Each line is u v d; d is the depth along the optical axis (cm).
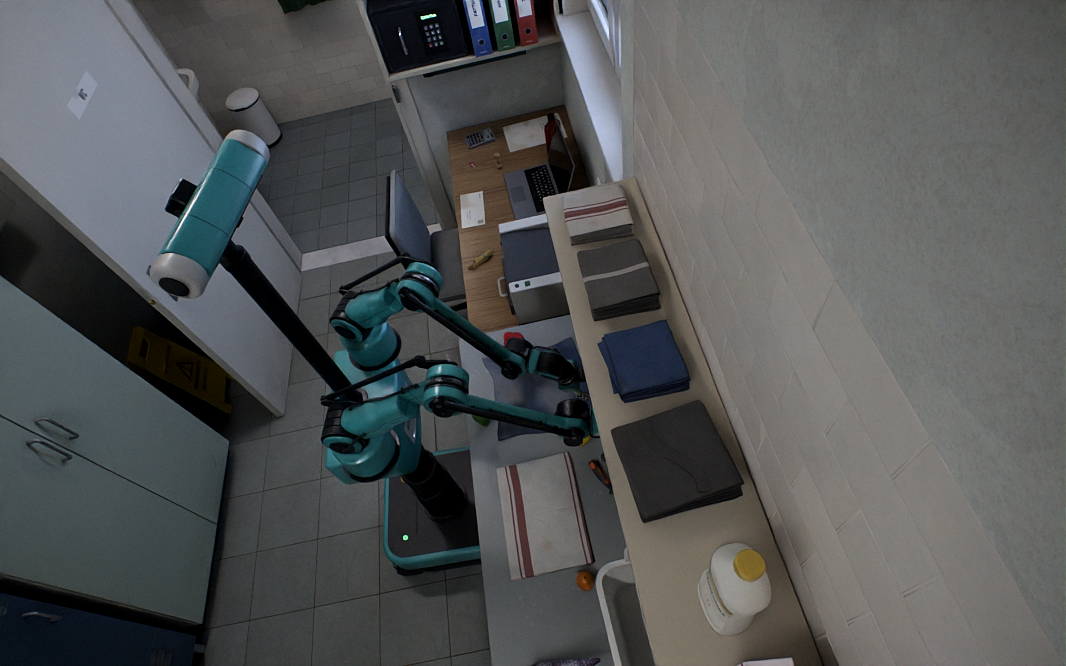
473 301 240.5
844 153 58.9
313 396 317.1
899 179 51.3
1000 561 48.7
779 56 68.0
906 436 58.5
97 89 216.7
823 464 79.5
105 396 222.2
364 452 151.3
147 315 329.6
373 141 433.4
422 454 205.9
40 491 187.2
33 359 194.7
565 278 146.7
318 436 303.1
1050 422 40.7
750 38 74.5
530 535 168.9
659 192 139.6
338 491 284.6
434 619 246.4
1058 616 43.7
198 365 310.5
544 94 298.2
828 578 86.1
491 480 180.3
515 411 134.2
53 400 199.1
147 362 281.1
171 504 245.5
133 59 240.6
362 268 364.0
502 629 157.0
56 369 202.9
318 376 323.9
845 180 59.8
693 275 125.0
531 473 178.8
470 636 240.8
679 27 100.6
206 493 269.9
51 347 202.7
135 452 231.4
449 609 247.7
